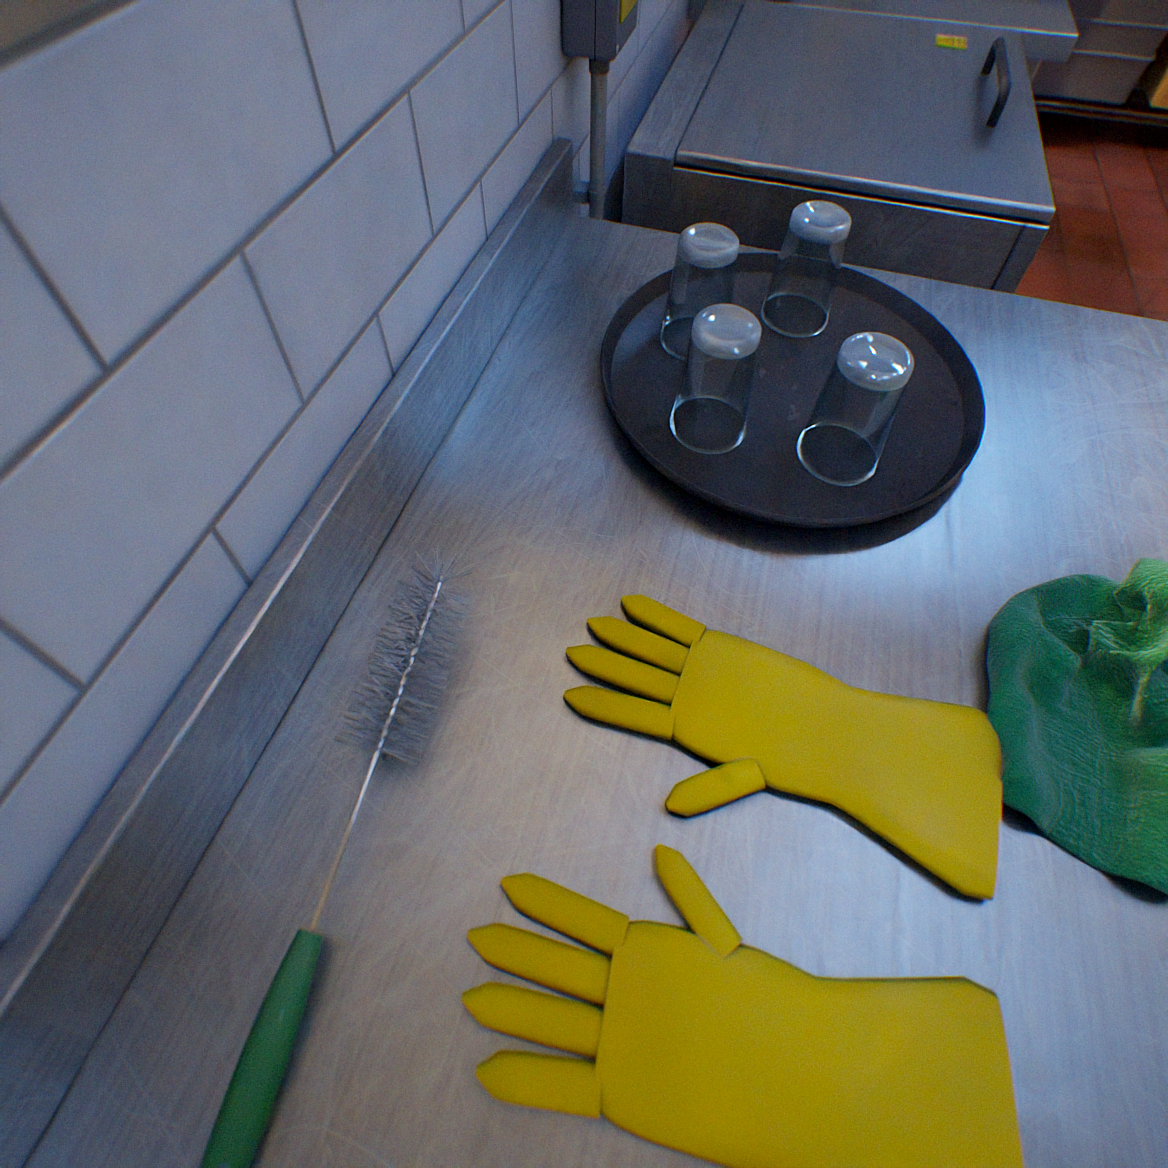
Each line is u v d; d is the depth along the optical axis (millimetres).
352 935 374
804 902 381
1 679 275
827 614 488
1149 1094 331
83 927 320
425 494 557
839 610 490
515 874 391
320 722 445
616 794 416
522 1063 332
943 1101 320
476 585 505
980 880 377
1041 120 2908
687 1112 320
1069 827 400
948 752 416
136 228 287
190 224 312
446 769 426
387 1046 345
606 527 536
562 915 369
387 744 436
